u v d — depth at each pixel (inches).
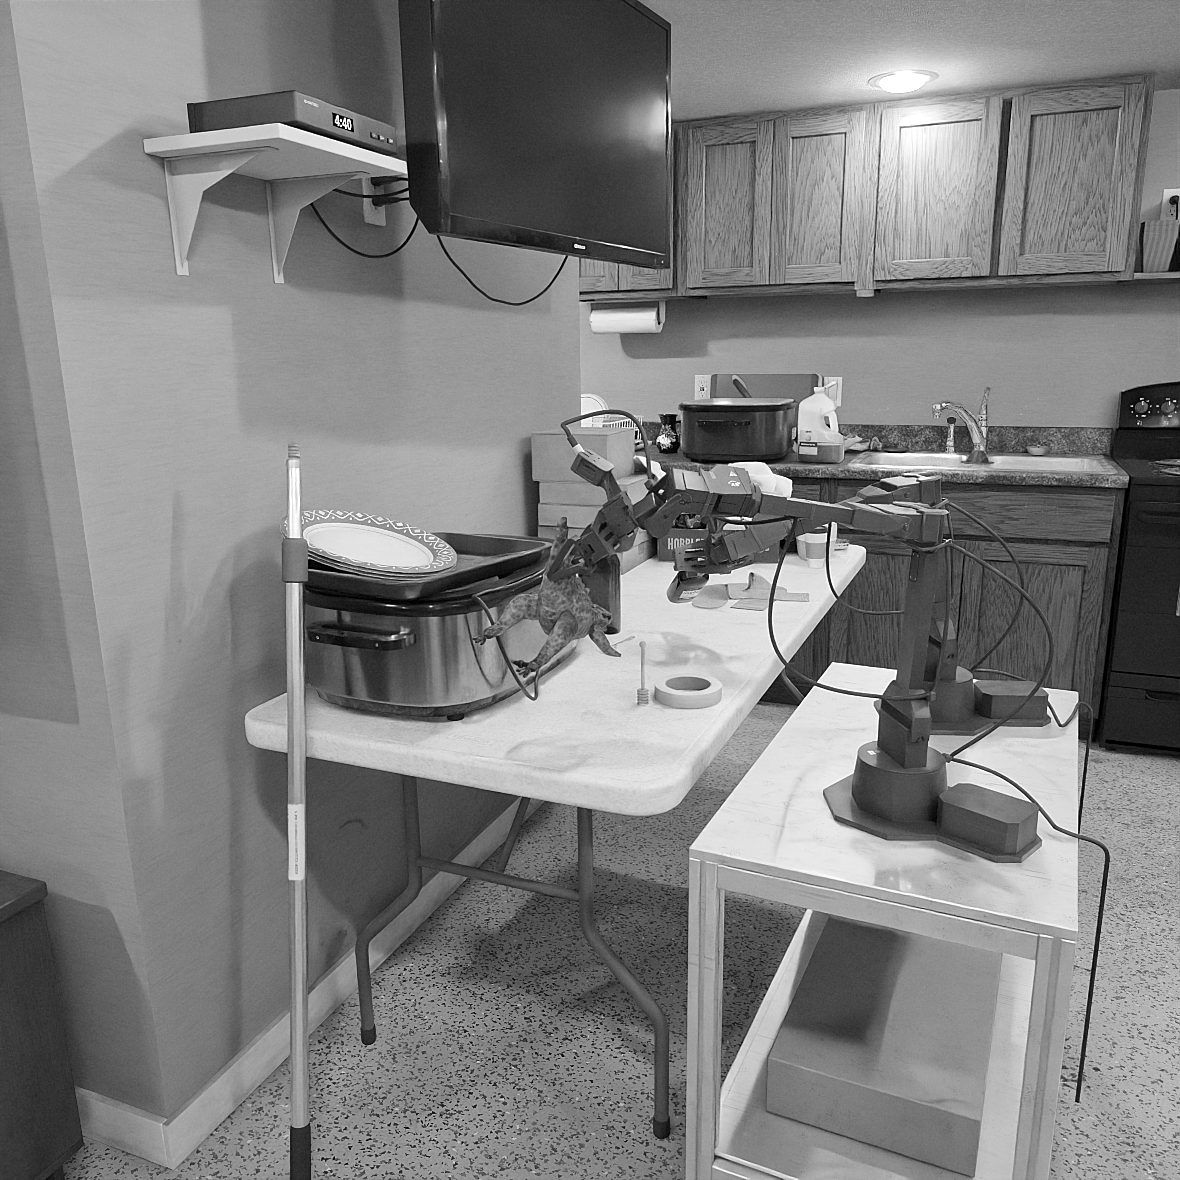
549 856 103.55
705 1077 55.94
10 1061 57.44
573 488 101.87
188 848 63.92
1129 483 119.88
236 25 62.14
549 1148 65.63
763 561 106.03
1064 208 126.17
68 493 54.44
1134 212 123.80
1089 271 126.44
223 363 63.40
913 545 52.26
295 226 68.72
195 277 60.65
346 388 75.54
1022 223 128.19
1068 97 122.98
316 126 55.13
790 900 51.13
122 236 55.44
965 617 130.54
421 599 59.15
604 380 168.02
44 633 57.81
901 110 130.20
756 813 56.72
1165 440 134.77
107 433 55.55
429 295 85.33
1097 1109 68.29
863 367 151.69
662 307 154.53
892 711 56.92
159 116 57.16
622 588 96.22
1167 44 109.69
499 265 96.59
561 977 83.53
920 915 48.21
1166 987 81.09
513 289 99.72
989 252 129.66
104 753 58.25
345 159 58.96
